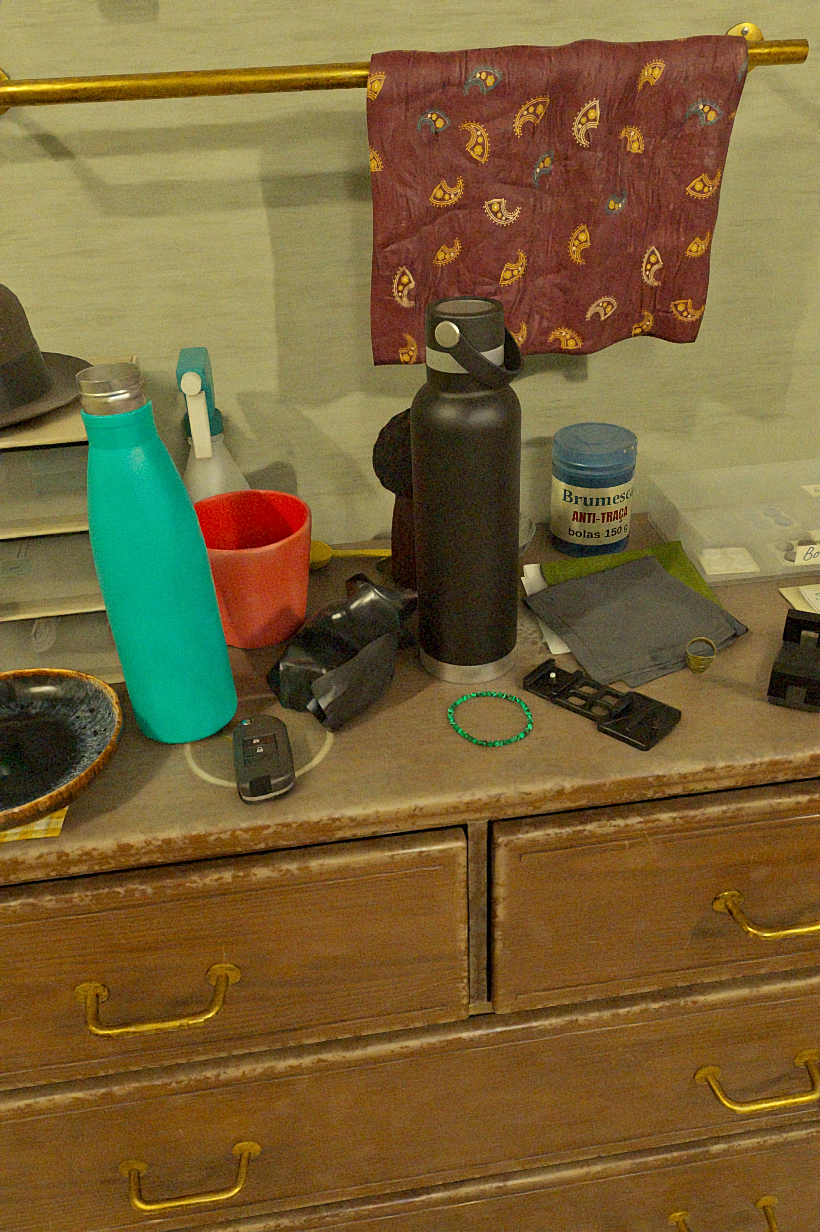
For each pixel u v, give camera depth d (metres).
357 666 0.658
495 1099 0.806
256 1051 0.729
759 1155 0.912
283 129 0.749
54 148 0.733
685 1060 0.816
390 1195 0.874
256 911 0.651
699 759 0.638
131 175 0.750
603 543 0.862
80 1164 0.770
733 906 0.706
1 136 0.724
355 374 0.857
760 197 0.827
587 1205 0.919
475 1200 0.884
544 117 0.694
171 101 0.728
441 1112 0.805
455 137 0.691
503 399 0.620
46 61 0.704
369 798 0.619
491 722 0.679
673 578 0.799
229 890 0.638
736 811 0.668
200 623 0.633
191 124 0.738
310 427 0.876
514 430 0.630
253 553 0.707
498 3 0.726
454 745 0.660
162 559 0.598
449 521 0.650
